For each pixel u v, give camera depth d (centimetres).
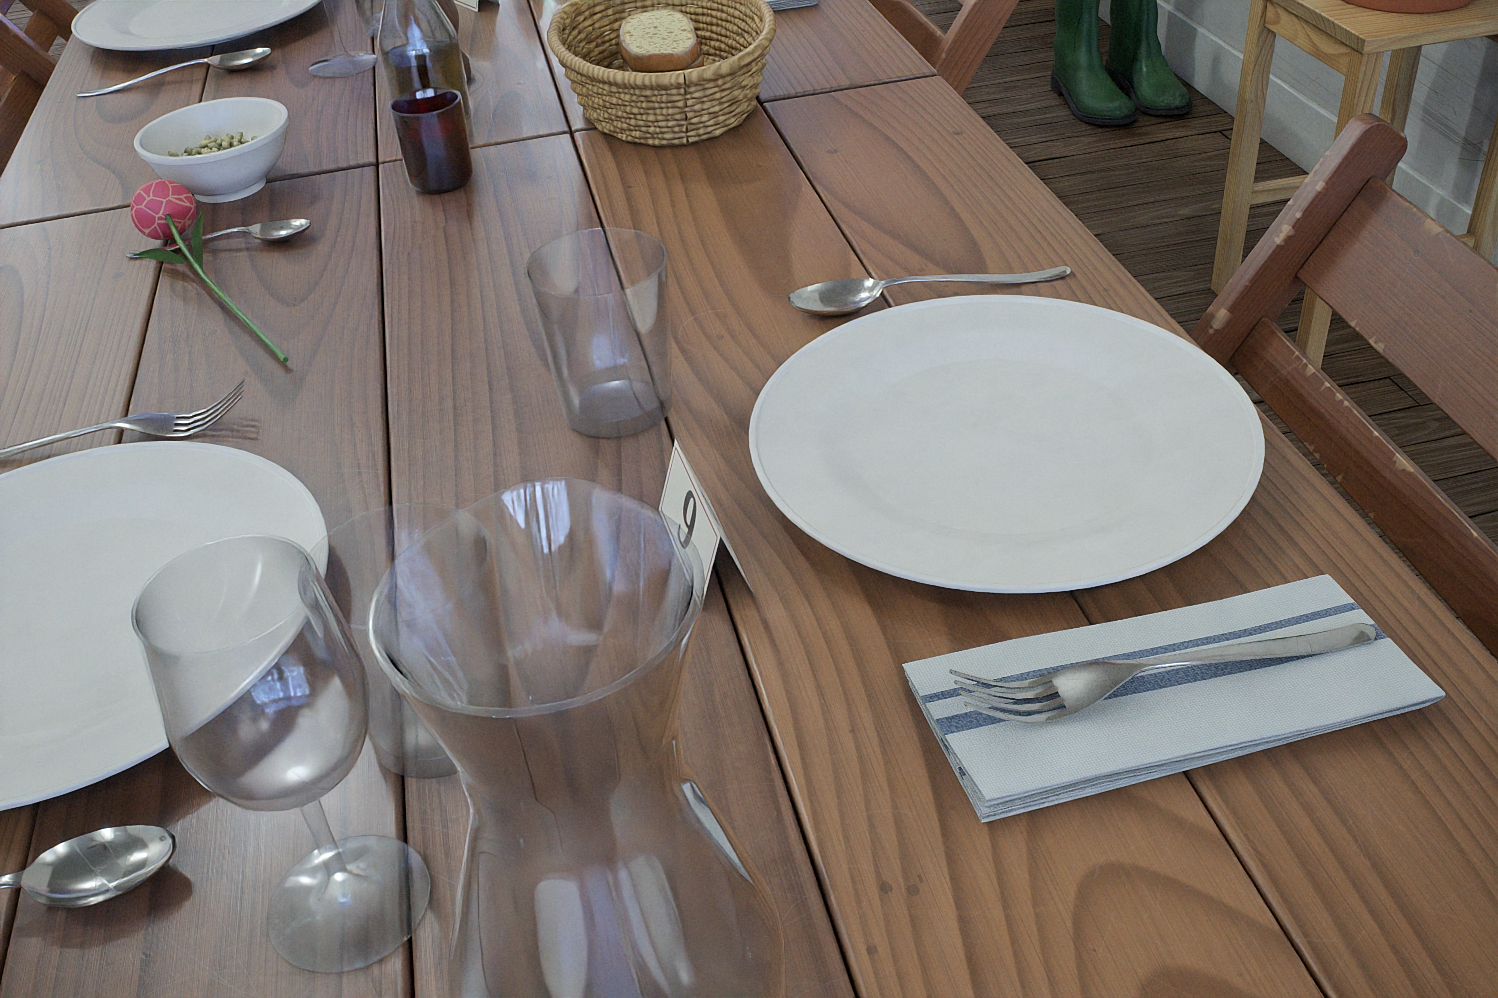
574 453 79.7
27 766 60.5
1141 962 51.3
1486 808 55.5
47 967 54.4
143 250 104.3
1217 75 293.3
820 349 82.7
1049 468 73.6
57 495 76.8
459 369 87.8
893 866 55.5
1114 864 54.8
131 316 96.7
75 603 70.5
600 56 124.3
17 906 57.0
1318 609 63.4
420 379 87.2
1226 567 68.1
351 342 91.4
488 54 133.0
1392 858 54.0
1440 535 83.2
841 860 55.9
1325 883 53.4
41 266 104.0
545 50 133.2
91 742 61.4
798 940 53.2
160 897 56.8
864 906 54.1
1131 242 251.0
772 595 68.8
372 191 110.0
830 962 52.3
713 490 75.9
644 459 78.7
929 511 71.4
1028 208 99.6
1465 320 86.0
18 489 77.4
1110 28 304.5
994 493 72.2
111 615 69.6
